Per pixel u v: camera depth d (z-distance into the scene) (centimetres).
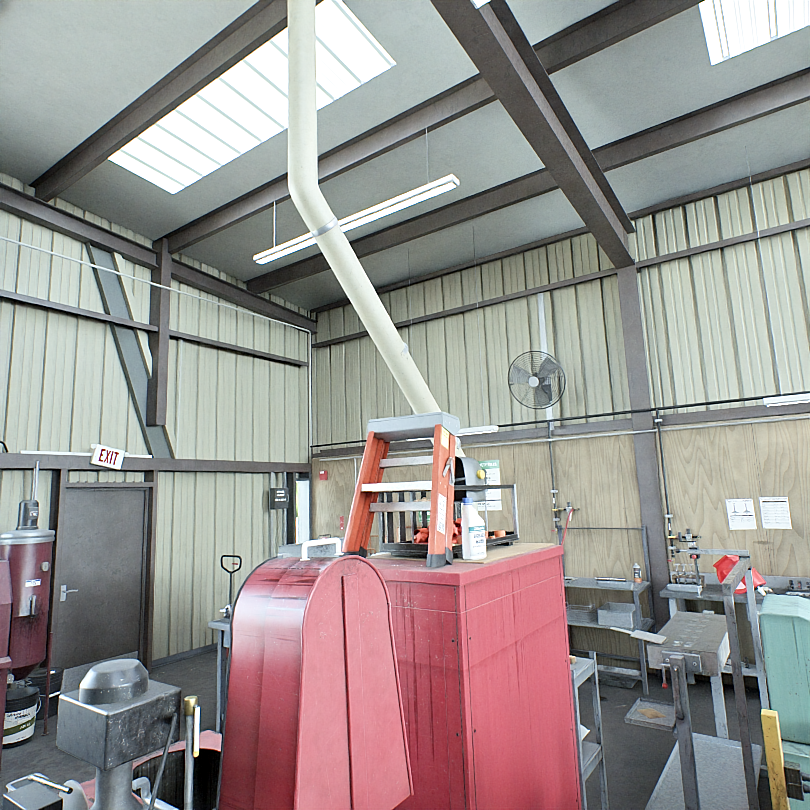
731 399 530.8
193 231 659.2
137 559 627.0
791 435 505.3
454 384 742.6
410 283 778.4
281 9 374.2
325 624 153.4
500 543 256.3
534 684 223.8
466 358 739.1
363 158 510.4
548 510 628.5
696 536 535.4
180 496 688.1
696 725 429.3
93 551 589.6
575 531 608.5
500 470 668.1
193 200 613.6
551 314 674.4
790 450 504.6
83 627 572.7
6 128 506.2
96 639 581.5
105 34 408.8
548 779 223.8
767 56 421.3
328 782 145.6
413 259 740.8
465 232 672.8
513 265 710.3
